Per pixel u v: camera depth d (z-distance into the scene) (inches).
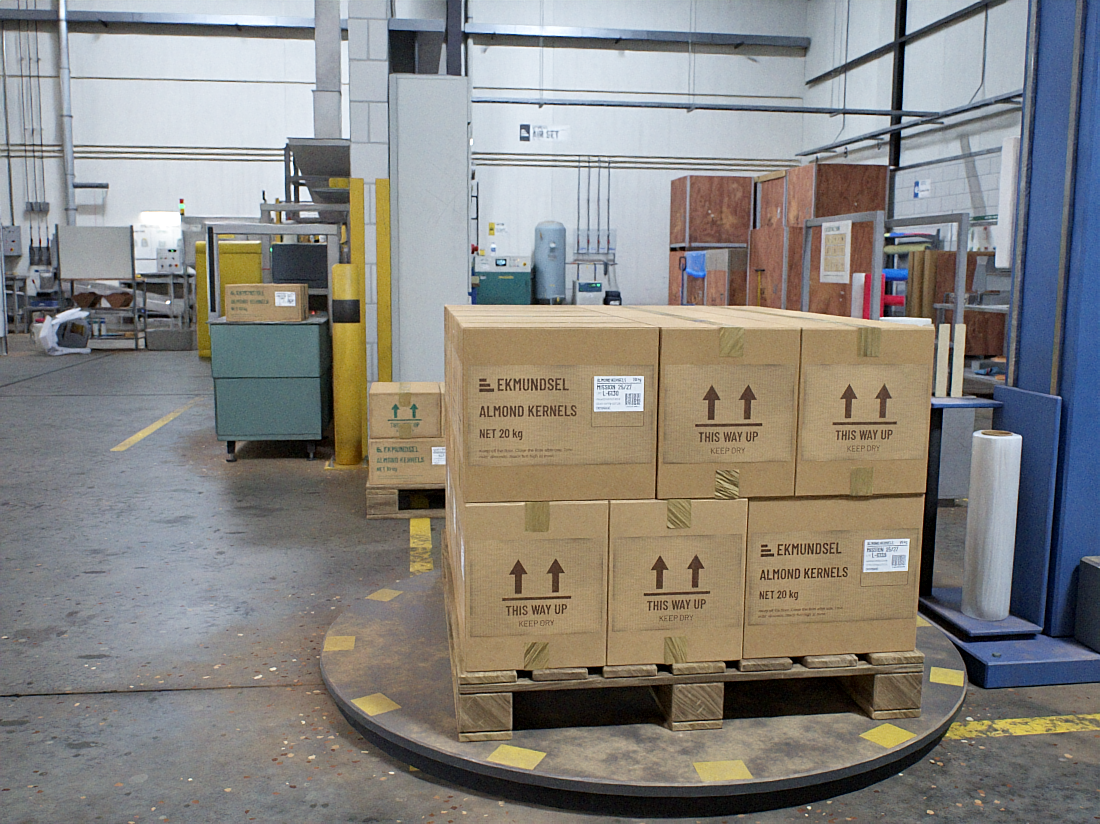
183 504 178.19
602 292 780.58
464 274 223.03
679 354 81.33
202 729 91.71
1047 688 102.08
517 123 755.19
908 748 83.31
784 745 82.75
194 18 705.26
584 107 759.95
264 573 138.69
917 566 86.80
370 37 210.80
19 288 725.32
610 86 760.33
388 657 100.87
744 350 81.99
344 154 430.37
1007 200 114.91
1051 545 108.20
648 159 771.38
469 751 81.36
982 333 490.92
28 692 99.05
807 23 770.34
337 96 446.06
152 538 155.80
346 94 736.64
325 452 229.26
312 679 103.22
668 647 84.60
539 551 82.04
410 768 84.96
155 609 123.64
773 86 776.19
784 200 680.31
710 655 85.21
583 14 750.67
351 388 209.71
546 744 82.69
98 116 716.69
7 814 76.84
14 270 723.23
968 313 488.59
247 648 111.39
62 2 690.12
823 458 84.10
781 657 86.39
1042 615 108.06
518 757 80.39
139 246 731.60
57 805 78.29
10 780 81.97
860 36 679.64
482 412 80.07
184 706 96.46
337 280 206.70
